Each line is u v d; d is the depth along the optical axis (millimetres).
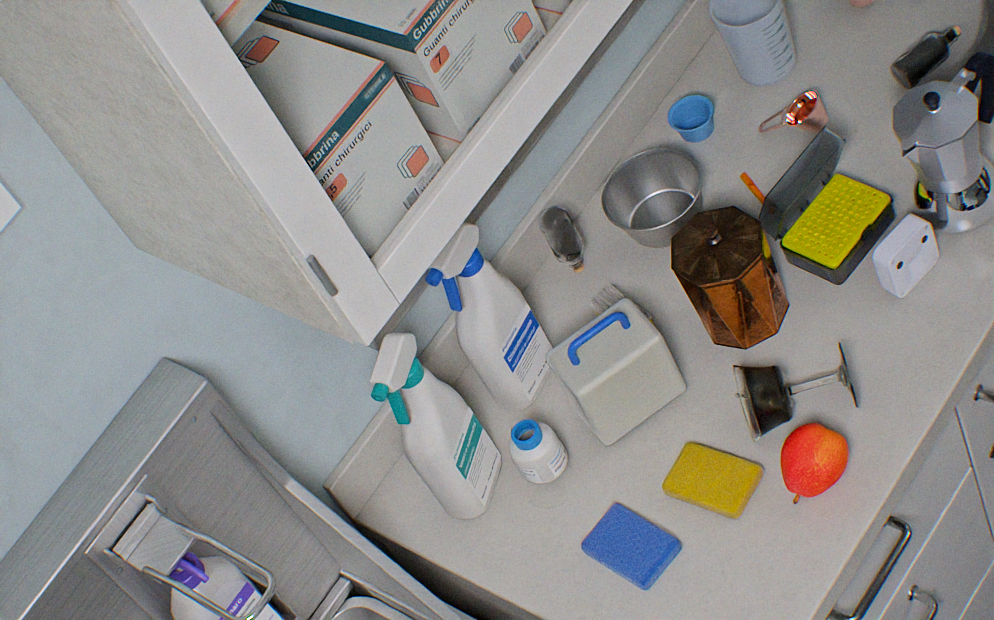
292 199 1543
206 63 1427
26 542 1856
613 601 2041
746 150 2360
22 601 1811
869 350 2112
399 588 2050
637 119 2432
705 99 2393
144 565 1848
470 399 2285
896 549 2031
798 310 2182
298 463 2157
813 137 2332
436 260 2072
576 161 2360
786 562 1990
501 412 2255
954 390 2046
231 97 1457
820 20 2448
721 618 1979
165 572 1833
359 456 2211
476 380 2299
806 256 2184
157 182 1651
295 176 1537
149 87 1465
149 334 1921
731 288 2089
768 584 1982
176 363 1929
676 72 2468
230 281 1761
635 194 2362
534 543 2125
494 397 2241
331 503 2223
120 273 1866
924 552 2186
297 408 2127
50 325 1817
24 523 1867
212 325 1986
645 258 2316
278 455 2127
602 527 2077
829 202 2210
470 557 2146
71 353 1848
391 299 1676
